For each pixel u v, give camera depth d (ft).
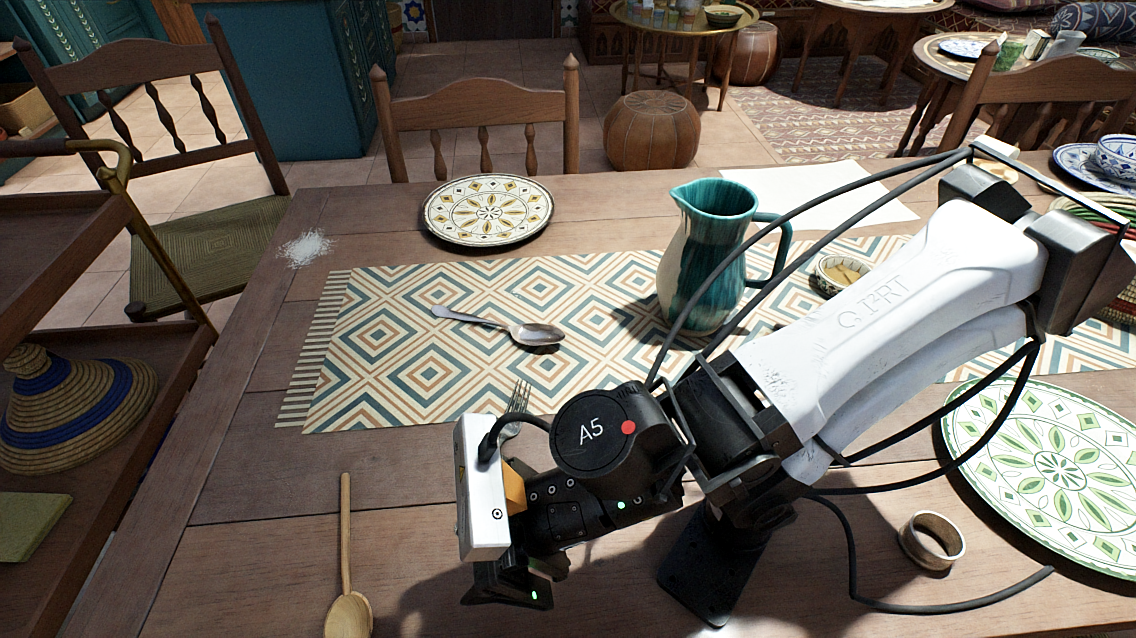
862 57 12.323
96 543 2.478
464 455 1.104
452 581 1.623
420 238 2.960
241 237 4.641
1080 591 1.592
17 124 8.681
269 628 1.532
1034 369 2.224
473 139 9.270
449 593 1.598
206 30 7.290
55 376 2.775
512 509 1.151
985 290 1.058
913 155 7.613
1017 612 1.551
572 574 1.636
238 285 4.192
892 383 1.262
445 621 1.542
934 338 1.149
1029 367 1.301
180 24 11.446
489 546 0.991
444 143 9.163
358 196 3.293
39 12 8.809
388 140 3.510
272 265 2.786
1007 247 1.027
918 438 1.988
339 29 7.611
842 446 1.381
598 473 0.981
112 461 2.810
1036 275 1.048
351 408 2.097
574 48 12.923
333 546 1.704
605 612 1.557
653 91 8.227
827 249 2.851
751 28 10.697
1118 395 2.130
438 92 3.395
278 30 7.371
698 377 1.230
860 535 1.720
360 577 1.634
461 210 3.119
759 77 10.758
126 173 2.821
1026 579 1.600
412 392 2.154
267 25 7.317
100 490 2.688
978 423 1.970
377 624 1.538
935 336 1.143
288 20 7.299
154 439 2.903
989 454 1.906
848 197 3.248
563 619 1.544
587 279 2.677
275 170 4.986
